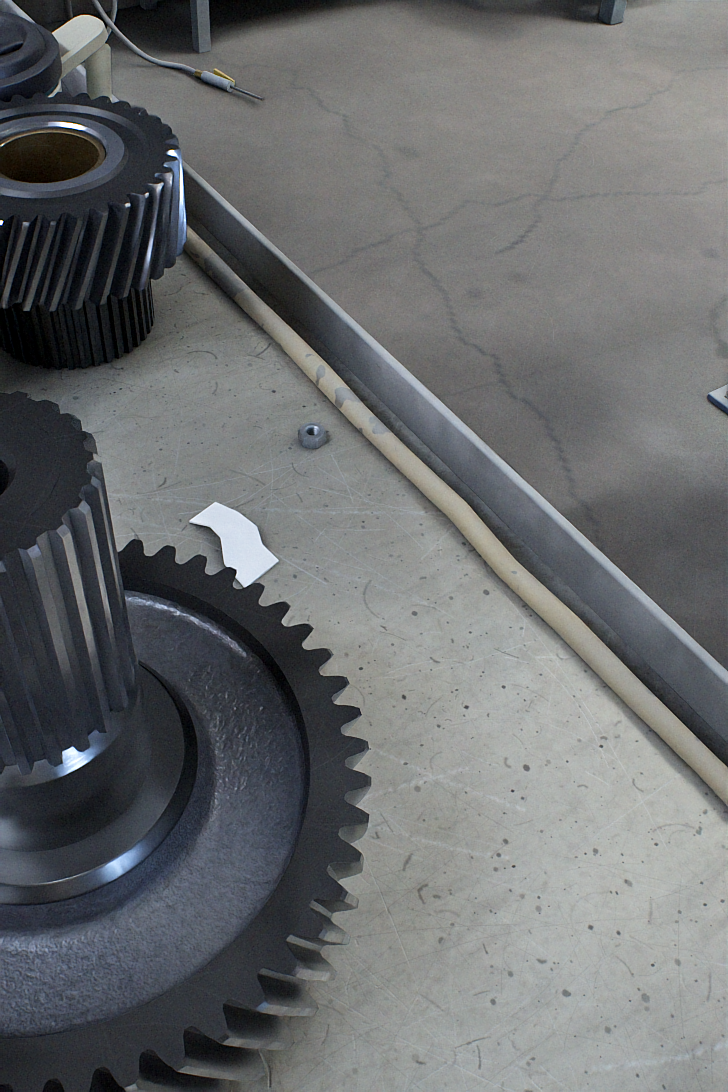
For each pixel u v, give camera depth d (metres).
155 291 0.641
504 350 1.963
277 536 0.514
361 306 2.032
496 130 2.532
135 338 0.600
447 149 2.458
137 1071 0.260
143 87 2.591
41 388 0.577
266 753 0.332
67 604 0.233
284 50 2.768
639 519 1.690
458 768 0.434
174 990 0.274
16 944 0.288
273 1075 0.353
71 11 2.554
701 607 1.575
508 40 2.881
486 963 0.381
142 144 0.555
